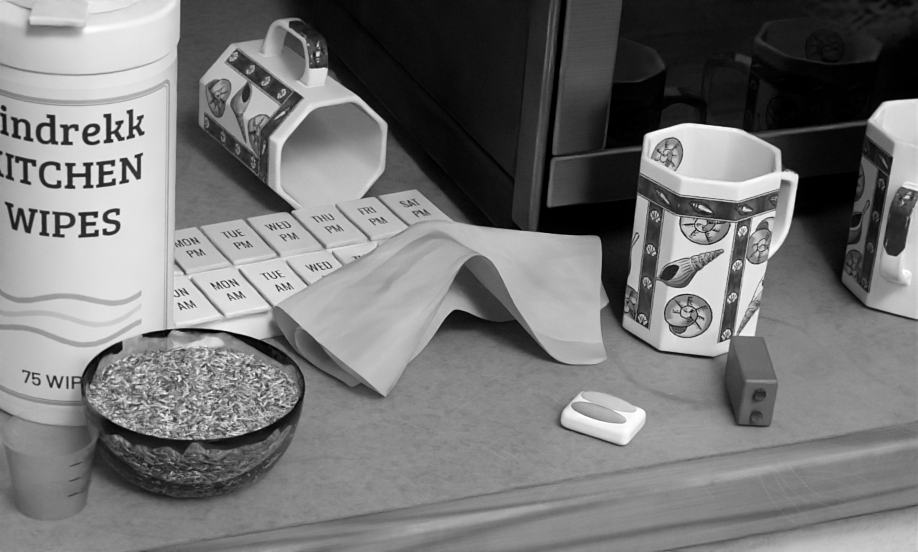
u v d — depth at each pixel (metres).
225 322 1.100
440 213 1.210
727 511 1.048
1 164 0.973
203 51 1.446
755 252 1.115
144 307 1.018
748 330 1.140
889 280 1.171
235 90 1.255
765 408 1.072
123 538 0.955
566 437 1.056
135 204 0.989
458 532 0.989
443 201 1.275
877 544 1.135
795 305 1.194
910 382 1.129
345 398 1.072
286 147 1.311
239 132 1.246
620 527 1.026
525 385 1.097
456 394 1.084
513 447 1.045
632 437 1.054
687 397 1.099
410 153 1.330
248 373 1.013
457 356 1.117
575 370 1.114
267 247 1.158
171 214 1.020
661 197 1.101
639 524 1.030
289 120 1.212
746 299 1.127
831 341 1.162
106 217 0.982
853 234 1.199
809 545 1.116
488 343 1.131
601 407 1.054
